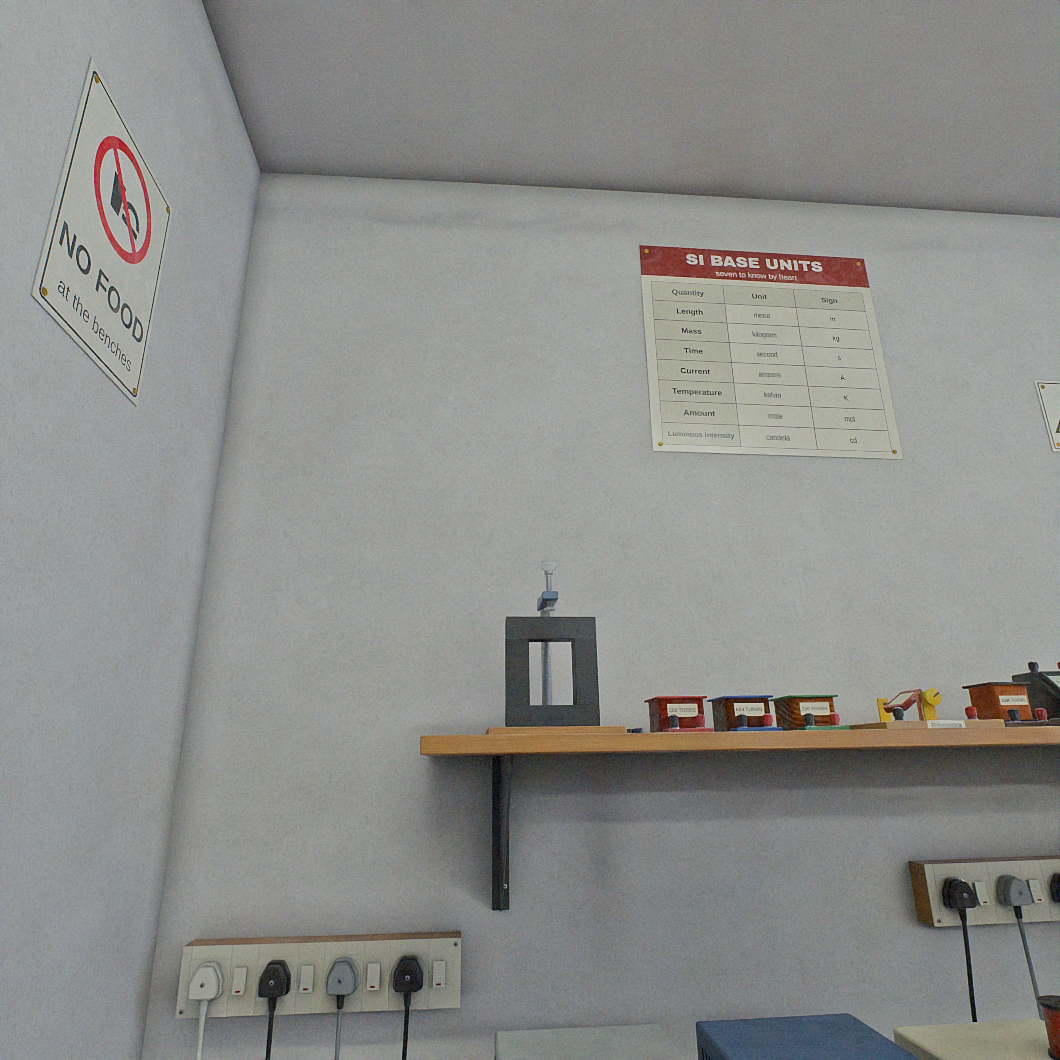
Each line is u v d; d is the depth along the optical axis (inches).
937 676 44.29
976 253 55.83
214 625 41.52
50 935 26.81
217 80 43.19
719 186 54.39
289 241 50.62
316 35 42.53
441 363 48.46
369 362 48.01
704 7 41.26
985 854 41.05
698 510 46.56
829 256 54.34
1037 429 50.94
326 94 46.35
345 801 39.07
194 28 39.46
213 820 38.19
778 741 30.47
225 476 44.53
